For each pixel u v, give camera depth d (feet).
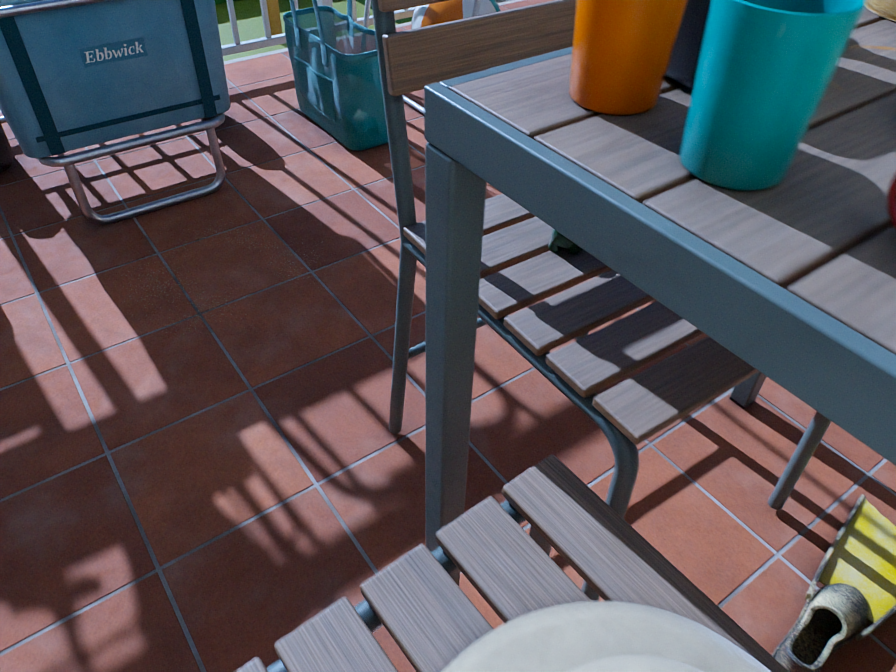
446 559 1.663
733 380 2.063
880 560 3.281
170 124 5.186
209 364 4.175
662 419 1.939
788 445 3.822
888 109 1.443
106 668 2.854
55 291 4.650
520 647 1.429
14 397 3.940
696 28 1.385
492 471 3.641
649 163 1.243
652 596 1.548
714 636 1.469
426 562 1.607
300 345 4.318
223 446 3.718
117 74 4.759
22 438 3.724
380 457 3.690
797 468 3.246
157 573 3.170
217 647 2.928
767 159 1.128
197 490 3.507
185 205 5.480
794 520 3.465
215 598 3.088
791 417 3.977
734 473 3.671
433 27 2.317
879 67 1.618
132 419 3.841
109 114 4.883
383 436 3.797
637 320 2.260
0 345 4.251
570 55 1.625
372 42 6.069
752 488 3.602
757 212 1.129
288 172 5.906
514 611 1.520
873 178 1.223
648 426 1.918
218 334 4.374
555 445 3.781
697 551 3.322
